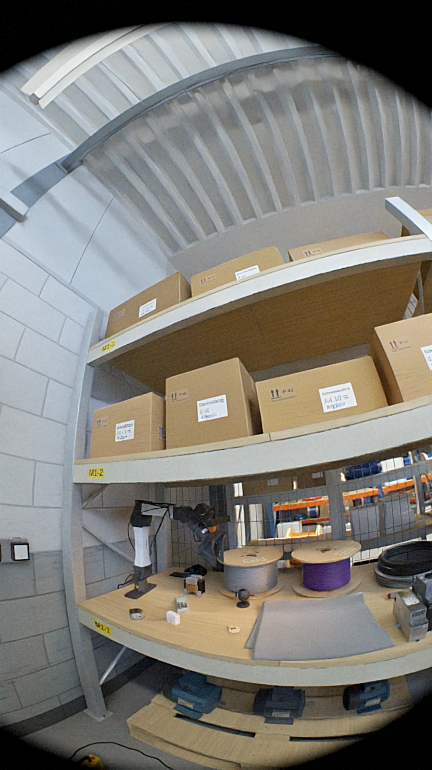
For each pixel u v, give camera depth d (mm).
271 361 1313
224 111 1040
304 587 744
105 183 1638
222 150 1437
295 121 999
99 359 1077
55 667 495
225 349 1192
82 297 1284
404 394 466
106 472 807
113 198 1779
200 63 572
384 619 349
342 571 669
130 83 723
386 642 249
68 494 874
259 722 336
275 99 852
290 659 329
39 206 985
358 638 314
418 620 231
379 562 629
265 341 1130
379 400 548
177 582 1014
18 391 846
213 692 501
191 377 861
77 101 782
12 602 528
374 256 546
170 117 1101
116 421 941
